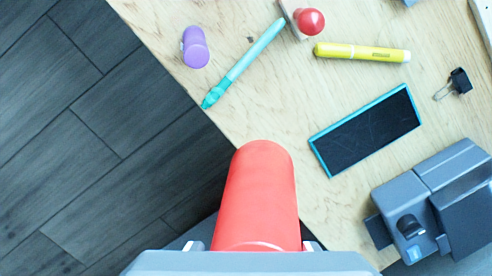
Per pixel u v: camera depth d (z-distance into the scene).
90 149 1.317
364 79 0.538
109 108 1.267
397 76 0.543
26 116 1.233
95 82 1.224
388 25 0.509
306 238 0.983
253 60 0.504
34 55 1.157
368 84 0.542
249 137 0.549
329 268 0.159
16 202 1.359
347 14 0.496
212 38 0.485
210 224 1.268
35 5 1.096
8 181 1.319
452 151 0.591
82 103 1.246
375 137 0.569
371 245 0.672
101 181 1.374
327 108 0.548
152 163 1.374
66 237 1.452
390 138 0.573
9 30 1.112
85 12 1.130
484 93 0.576
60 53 1.168
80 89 1.226
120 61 1.209
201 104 0.519
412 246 0.595
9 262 1.465
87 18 1.138
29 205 1.372
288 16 0.471
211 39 0.485
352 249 0.669
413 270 0.749
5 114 1.219
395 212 0.562
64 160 1.319
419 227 0.547
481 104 0.584
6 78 1.171
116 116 1.282
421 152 0.604
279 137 0.556
